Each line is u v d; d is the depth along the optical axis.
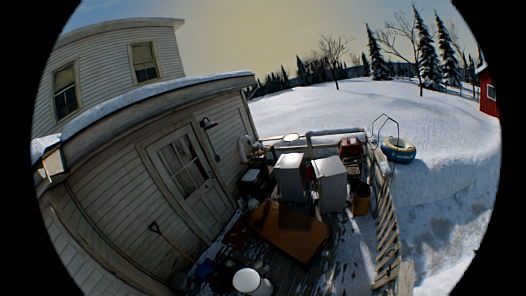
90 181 0.704
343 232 1.736
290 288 1.200
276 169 2.441
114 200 0.951
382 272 0.727
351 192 2.390
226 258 1.824
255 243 2.039
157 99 1.340
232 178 2.921
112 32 1.329
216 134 2.627
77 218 0.346
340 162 2.021
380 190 1.477
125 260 0.750
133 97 1.064
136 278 0.619
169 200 1.645
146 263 1.033
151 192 1.441
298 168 2.254
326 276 1.213
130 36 1.904
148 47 2.624
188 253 1.704
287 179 2.453
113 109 0.866
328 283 1.109
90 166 0.726
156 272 1.093
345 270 1.184
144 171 1.403
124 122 0.986
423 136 2.312
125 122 0.996
